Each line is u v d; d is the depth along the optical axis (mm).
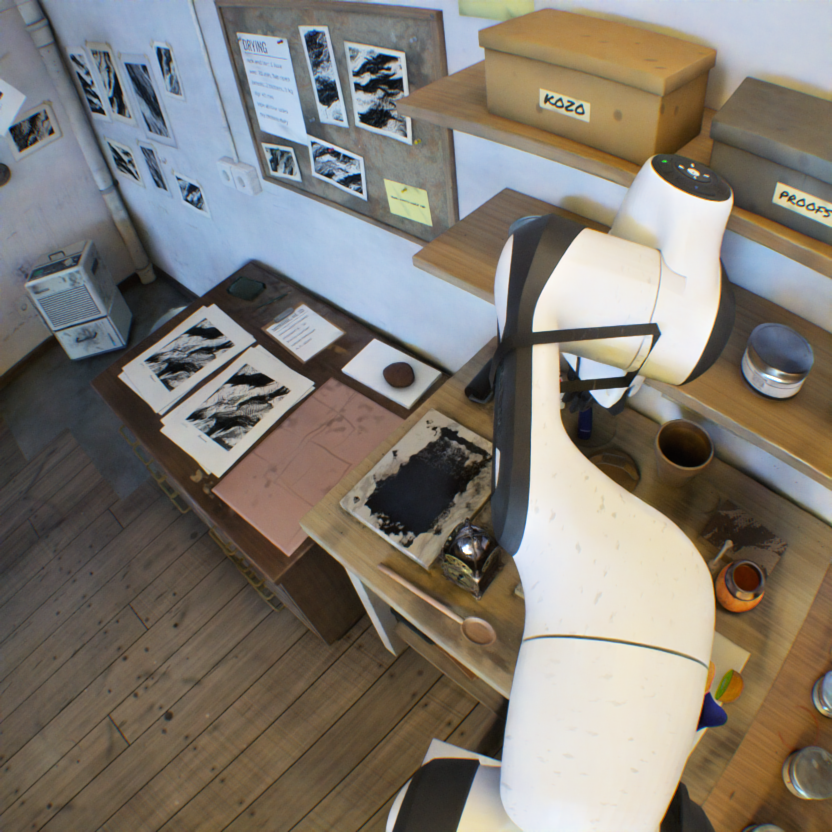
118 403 1734
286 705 1712
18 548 2150
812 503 1020
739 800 799
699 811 294
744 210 552
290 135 1442
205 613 1931
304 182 1548
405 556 1075
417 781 332
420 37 963
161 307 3009
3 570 2086
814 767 770
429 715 1659
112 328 2706
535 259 403
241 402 1673
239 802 1516
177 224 2495
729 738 790
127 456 2400
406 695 1705
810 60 574
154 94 1835
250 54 1317
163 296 3068
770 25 581
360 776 1555
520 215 1031
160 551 2099
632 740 246
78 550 2126
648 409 1218
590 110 614
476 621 976
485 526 1095
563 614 295
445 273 952
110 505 2250
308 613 1543
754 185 525
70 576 2054
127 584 2020
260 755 1611
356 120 1231
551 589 308
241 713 1701
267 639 1857
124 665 1819
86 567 2076
